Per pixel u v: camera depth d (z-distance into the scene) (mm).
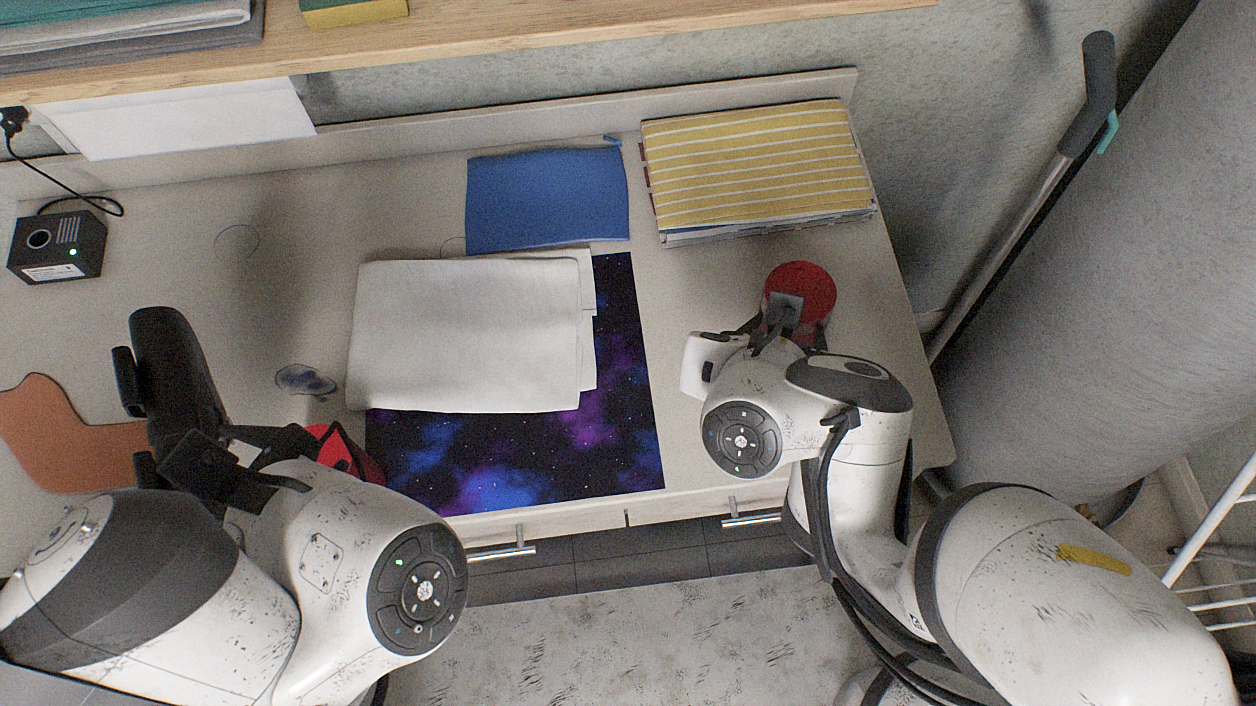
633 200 1228
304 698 426
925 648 566
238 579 419
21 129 1082
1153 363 1233
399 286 1156
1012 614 444
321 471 530
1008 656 442
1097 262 1220
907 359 1112
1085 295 1267
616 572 1890
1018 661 435
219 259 1194
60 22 784
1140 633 399
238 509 526
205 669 397
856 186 1191
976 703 523
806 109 1233
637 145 1272
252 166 1243
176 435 691
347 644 425
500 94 1227
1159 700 388
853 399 685
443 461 1057
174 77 814
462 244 1199
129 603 368
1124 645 398
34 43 787
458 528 1042
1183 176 1025
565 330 1117
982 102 1384
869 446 688
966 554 487
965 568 483
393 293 1153
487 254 1192
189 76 816
